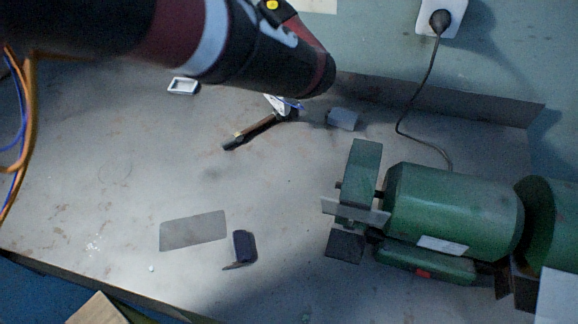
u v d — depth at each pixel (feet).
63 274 4.437
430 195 1.673
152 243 2.253
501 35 2.346
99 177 2.601
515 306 1.636
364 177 1.665
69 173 2.632
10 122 3.000
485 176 2.507
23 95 3.220
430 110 2.909
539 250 1.568
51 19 0.641
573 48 2.275
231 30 0.987
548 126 2.815
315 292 2.030
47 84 3.312
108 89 3.239
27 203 2.474
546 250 1.514
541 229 1.590
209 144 2.775
